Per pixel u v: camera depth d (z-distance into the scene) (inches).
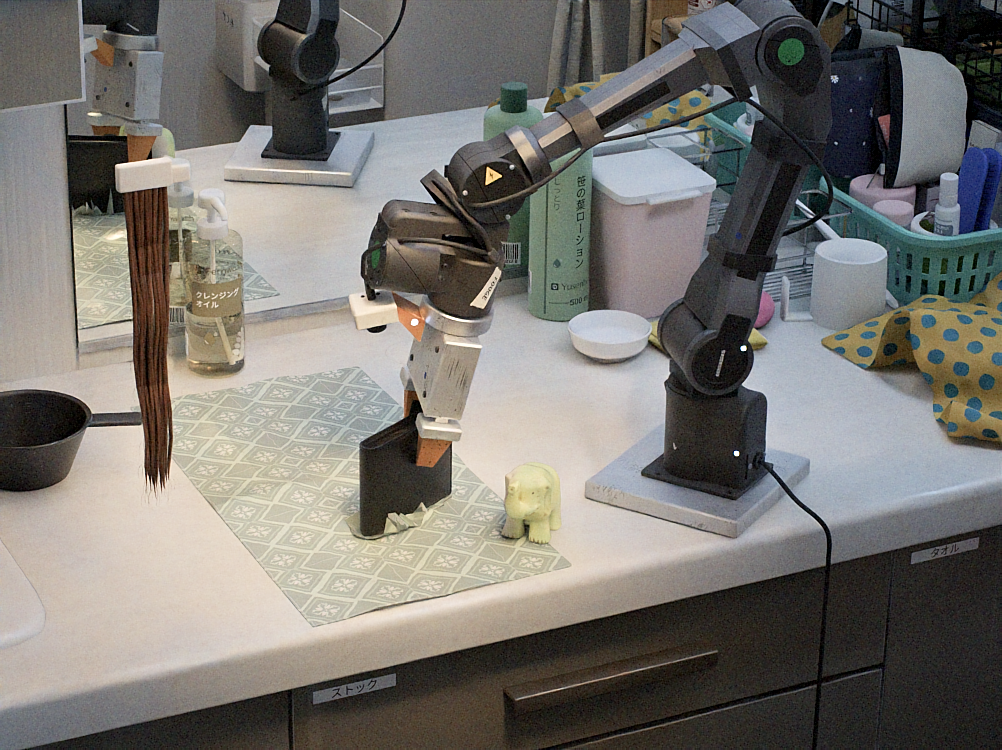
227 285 104.75
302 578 91.74
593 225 112.13
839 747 102.39
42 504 96.40
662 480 97.25
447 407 93.27
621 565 93.12
